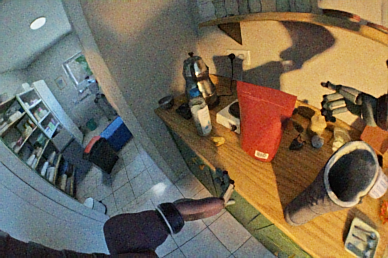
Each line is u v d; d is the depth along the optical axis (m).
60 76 2.069
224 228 0.923
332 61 0.258
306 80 0.395
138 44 0.580
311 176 0.296
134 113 0.775
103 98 2.742
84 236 0.615
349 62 0.202
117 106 0.675
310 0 0.165
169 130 0.888
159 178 1.452
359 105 0.121
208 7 0.515
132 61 0.612
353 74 0.209
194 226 0.991
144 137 0.891
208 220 1.007
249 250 0.731
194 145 0.514
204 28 0.654
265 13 0.238
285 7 0.268
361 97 0.110
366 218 0.118
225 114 0.525
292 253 0.325
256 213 0.423
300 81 0.421
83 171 1.751
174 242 0.908
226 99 0.702
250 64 0.591
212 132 0.542
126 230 0.143
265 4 0.315
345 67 0.225
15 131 0.849
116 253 0.111
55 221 0.454
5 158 0.258
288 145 0.400
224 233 0.891
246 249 0.744
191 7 0.592
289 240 0.294
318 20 0.145
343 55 0.209
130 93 0.699
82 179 1.700
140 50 0.605
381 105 0.067
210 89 0.609
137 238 0.139
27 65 1.218
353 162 0.128
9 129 0.646
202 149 0.490
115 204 1.284
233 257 0.723
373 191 0.127
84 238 0.599
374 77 0.139
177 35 0.675
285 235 0.303
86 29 0.366
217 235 0.892
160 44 0.651
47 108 1.585
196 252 0.815
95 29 0.400
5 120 0.549
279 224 0.243
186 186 1.309
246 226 0.711
